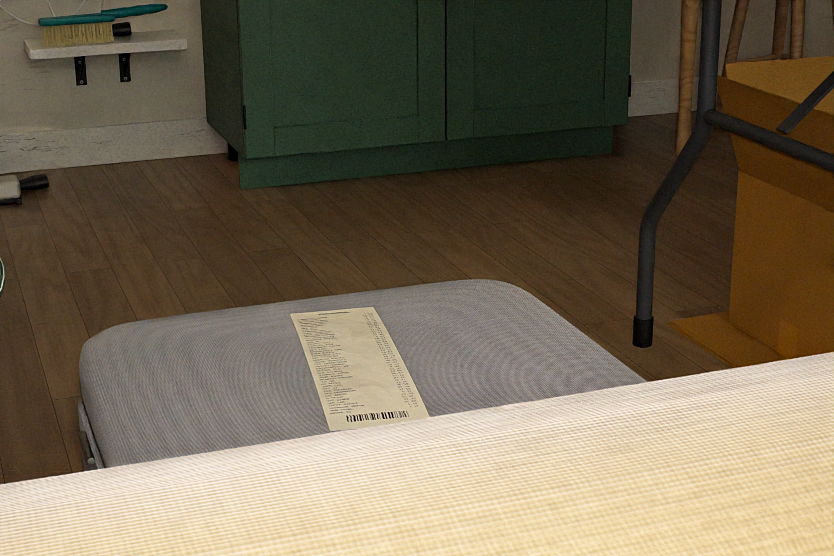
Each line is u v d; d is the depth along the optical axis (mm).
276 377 962
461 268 2503
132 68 3209
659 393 418
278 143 2946
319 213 2842
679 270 2485
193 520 340
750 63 2135
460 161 3181
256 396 934
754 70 2137
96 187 3048
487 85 3079
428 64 3007
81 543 330
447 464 368
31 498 355
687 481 364
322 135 2974
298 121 2954
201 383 962
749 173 2088
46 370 2066
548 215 2817
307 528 337
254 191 3006
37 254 2599
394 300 1122
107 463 922
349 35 2935
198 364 993
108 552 326
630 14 3138
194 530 336
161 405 936
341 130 2985
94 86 3191
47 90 3157
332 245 2638
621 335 2186
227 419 905
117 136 3233
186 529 336
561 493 355
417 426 402
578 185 3034
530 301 1134
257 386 950
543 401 422
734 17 3458
